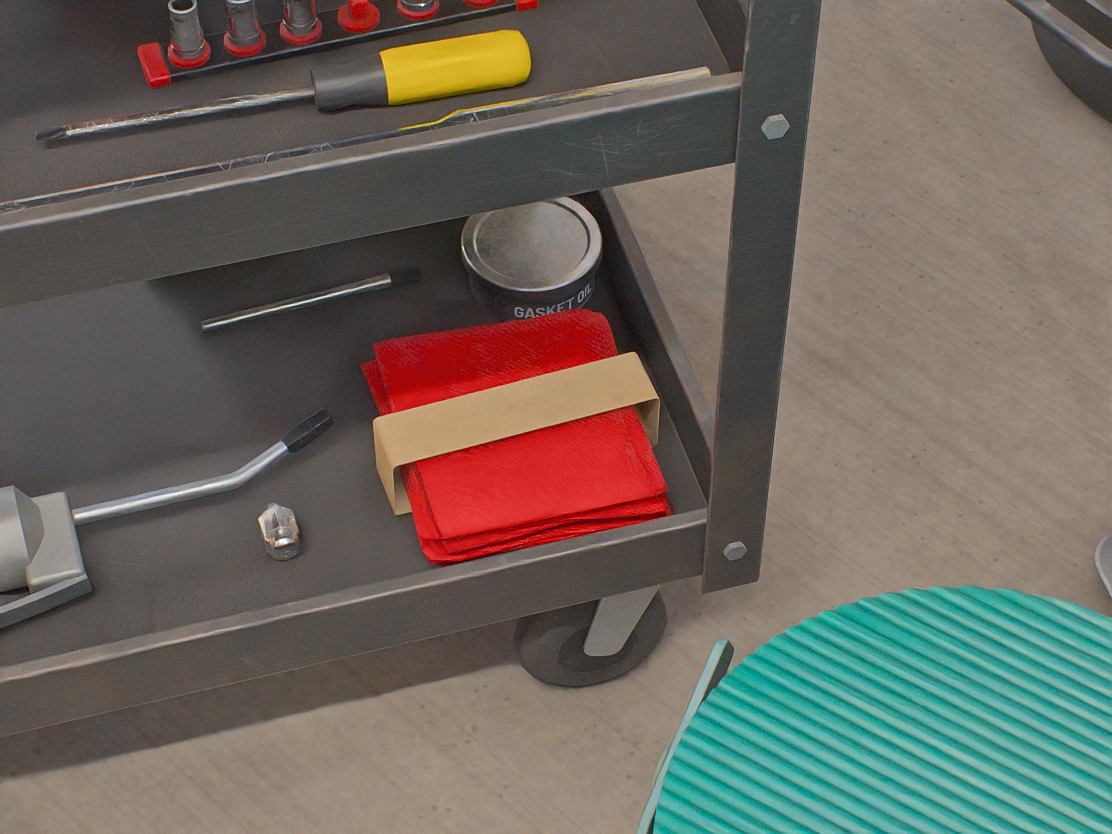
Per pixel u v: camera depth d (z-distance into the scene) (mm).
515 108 1197
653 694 1588
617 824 1524
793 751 1157
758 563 1472
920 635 1204
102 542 1479
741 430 1370
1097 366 1779
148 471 1516
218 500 1501
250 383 1565
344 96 1216
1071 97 1973
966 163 1921
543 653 1540
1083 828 1130
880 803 1139
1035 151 1930
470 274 1586
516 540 1457
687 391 1502
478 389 1505
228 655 1398
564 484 1453
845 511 1689
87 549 1476
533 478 1457
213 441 1532
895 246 1860
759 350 1322
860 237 1866
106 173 1201
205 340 1589
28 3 1286
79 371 1571
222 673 1409
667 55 1260
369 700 1584
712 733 1165
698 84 1178
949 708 1174
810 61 1172
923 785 1145
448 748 1560
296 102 1235
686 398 1501
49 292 1149
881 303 1820
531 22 1277
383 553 1475
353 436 1536
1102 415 1748
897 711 1175
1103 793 1143
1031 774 1150
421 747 1561
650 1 1289
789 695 1178
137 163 1205
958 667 1191
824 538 1673
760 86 1175
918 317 1811
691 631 1622
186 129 1222
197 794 1537
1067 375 1773
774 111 1190
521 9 1280
